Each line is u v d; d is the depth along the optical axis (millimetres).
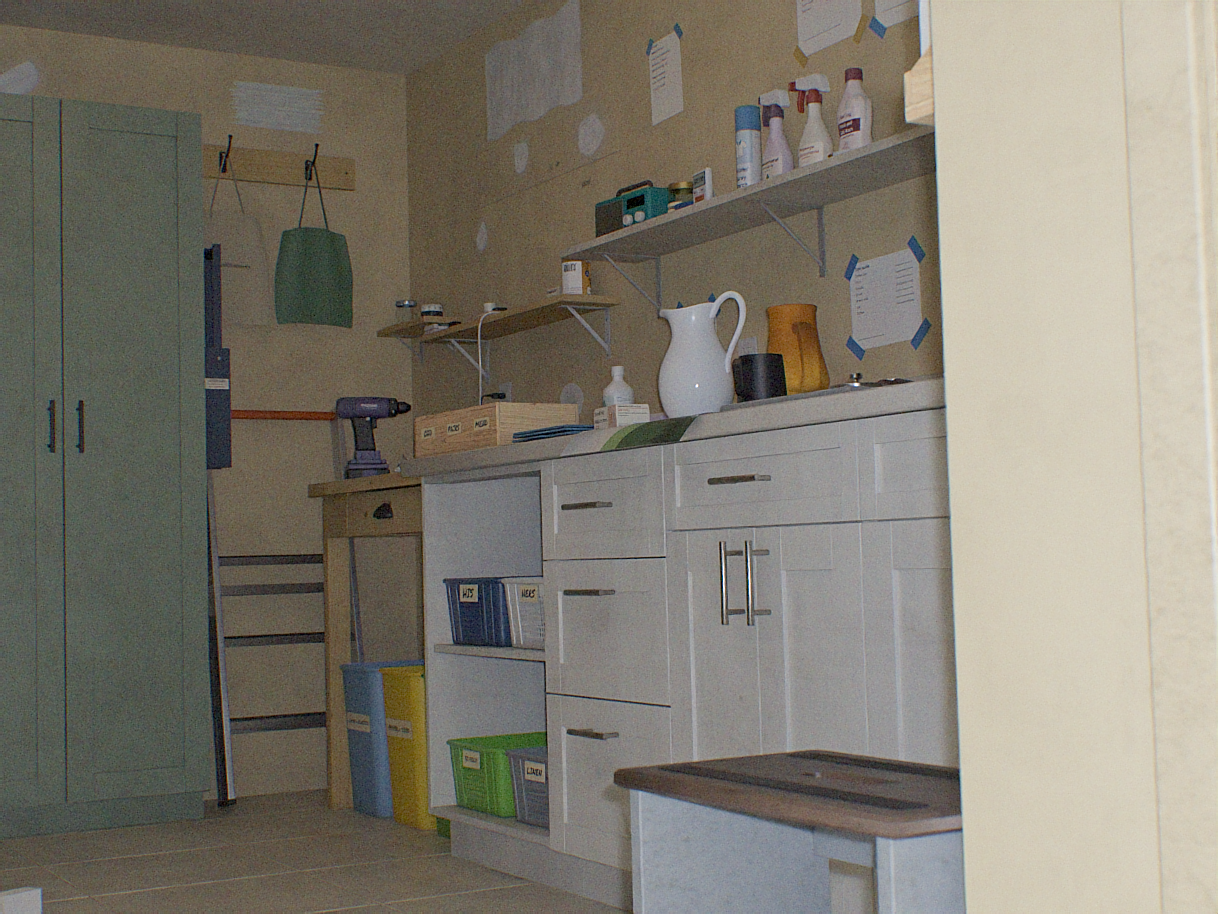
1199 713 1043
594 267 4510
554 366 4693
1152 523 1076
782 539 2772
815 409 2659
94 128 4619
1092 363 1137
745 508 2861
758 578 2828
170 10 4852
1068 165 1156
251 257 5193
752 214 3739
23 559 4460
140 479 4626
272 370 5273
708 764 1616
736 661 2880
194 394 4707
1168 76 1067
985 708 1221
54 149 4560
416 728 4392
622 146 4392
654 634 3102
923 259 3399
